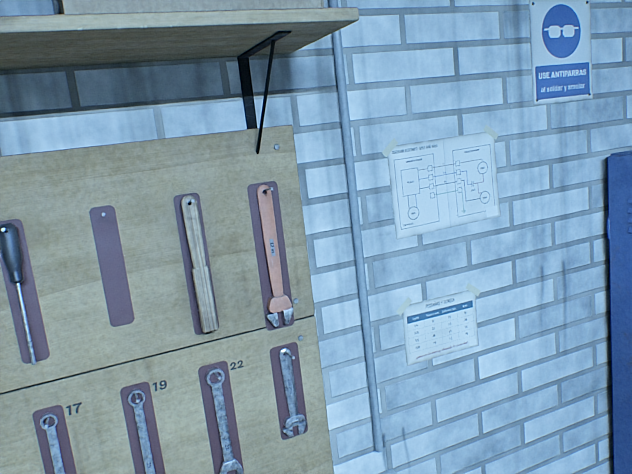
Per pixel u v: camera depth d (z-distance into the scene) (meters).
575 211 1.475
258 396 1.158
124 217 1.011
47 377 0.992
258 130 1.090
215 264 1.088
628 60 1.485
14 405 0.976
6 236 0.912
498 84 1.326
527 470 1.521
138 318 1.042
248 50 1.002
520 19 1.329
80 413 1.022
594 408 1.597
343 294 1.229
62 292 0.985
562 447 1.564
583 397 1.574
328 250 1.201
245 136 1.081
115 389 1.041
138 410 1.051
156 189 1.027
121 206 1.006
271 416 1.175
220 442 1.137
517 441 1.492
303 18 0.807
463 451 1.422
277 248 1.121
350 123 1.186
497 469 1.476
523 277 1.431
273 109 1.115
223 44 0.917
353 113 1.186
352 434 1.282
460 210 1.324
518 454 1.500
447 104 1.276
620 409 1.554
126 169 1.002
